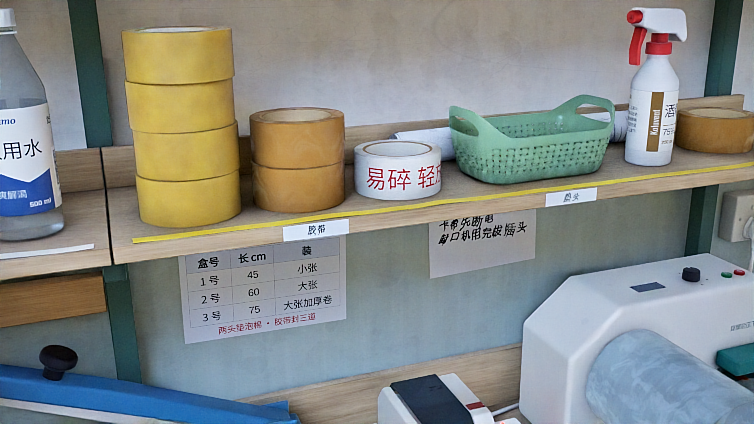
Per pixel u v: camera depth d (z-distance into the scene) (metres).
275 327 1.090
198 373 1.069
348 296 1.120
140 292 1.006
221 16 0.942
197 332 1.049
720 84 1.192
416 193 0.833
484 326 1.227
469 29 1.068
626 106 1.123
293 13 0.973
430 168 0.835
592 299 1.081
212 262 1.028
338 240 1.087
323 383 1.109
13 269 0.671
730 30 1.169
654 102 0.936
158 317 1.024
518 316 1.246
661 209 1.291
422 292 1.165
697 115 1.041
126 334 0.961
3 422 0.989
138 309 1.011
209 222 0.756
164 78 0.705
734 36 1.175
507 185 0.885
